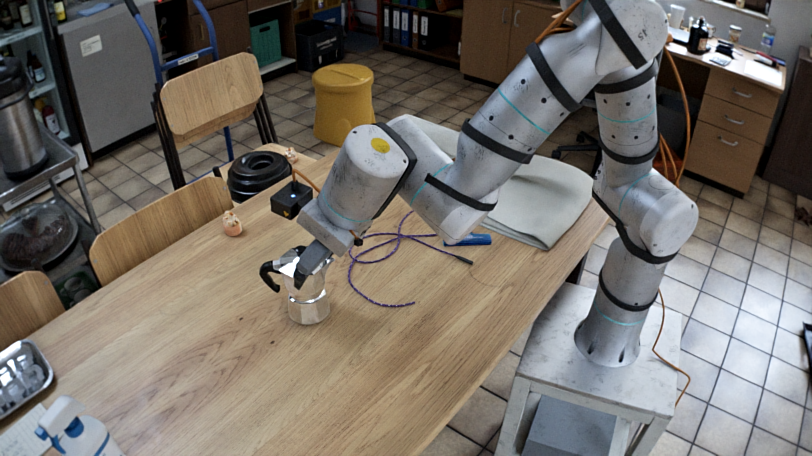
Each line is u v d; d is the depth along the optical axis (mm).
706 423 1697
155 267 1212
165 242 1355
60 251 1560
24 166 1338
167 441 850
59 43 2545
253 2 3530
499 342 1061
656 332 1212
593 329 1134
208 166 3024
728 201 2849
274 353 1025
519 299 1158
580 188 1429
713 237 2572
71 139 2799
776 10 2807
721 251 2481
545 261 1260
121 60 2886
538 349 1177
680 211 889
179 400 922
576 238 1332
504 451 1315
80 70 2687
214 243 1290
